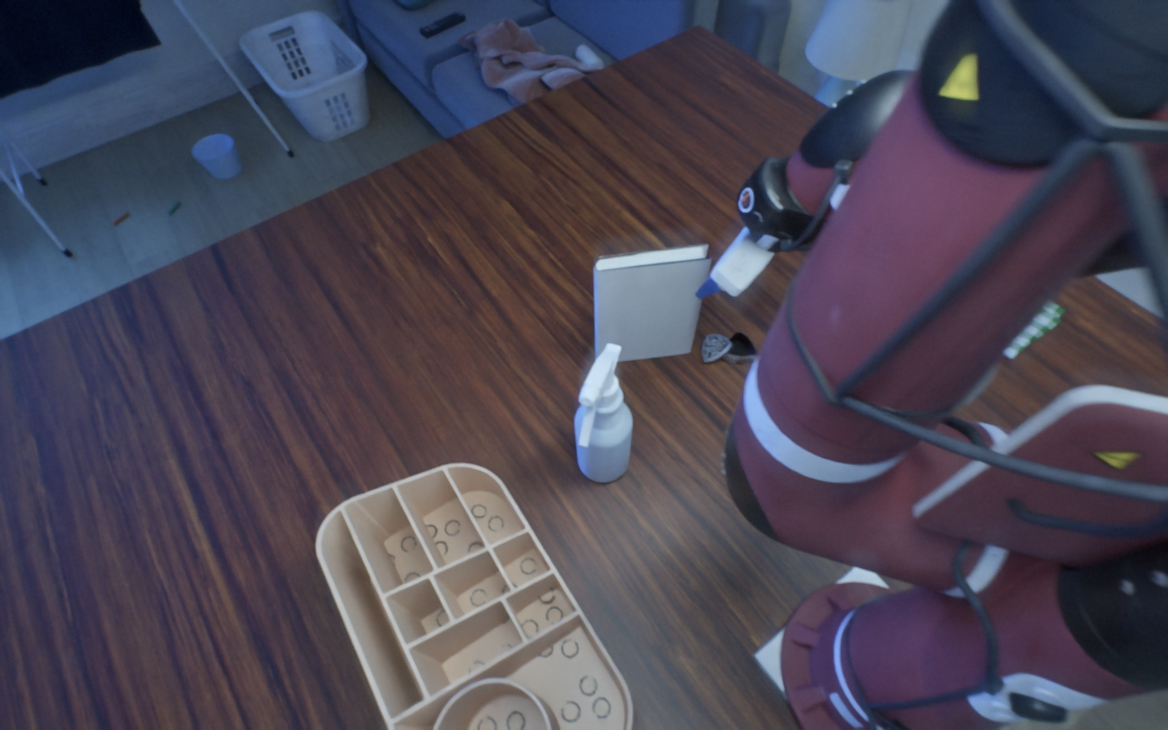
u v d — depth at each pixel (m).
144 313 1.016
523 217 1.111
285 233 1.106
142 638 0.746
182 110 2.684
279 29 2.586
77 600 0.772
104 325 1.005
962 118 0.174
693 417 0.885
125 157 2.543
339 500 0.833
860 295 0.240
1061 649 0.356
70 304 2.127
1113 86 0.140
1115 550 0.321
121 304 1.028
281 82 2.703
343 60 2.877
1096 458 0.261
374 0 2.304
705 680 0.704
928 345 0.230
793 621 0.711
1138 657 0.313
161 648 0.739
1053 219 0.169
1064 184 0.152
